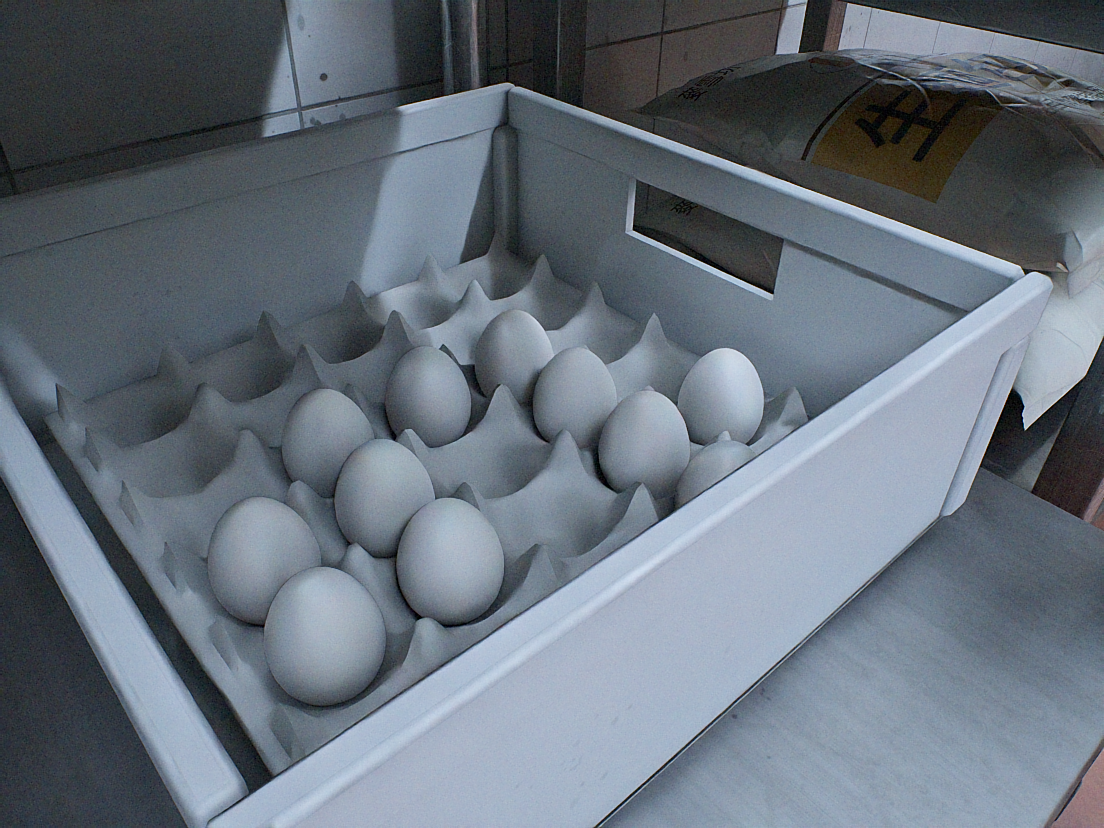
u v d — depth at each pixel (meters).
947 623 0.377
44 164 0.535
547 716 0.223
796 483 0.254
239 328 0.502
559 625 0.200
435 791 0.201
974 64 0.655
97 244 0.426
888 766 0.321
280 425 0.451
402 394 0.405
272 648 0.291
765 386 0.480
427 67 0.689
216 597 0.341
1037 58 1.501
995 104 0.576
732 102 0.685
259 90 0.606
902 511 0.364
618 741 0.265
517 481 0.419
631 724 0.265
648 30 0.835
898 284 0.393
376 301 0.526
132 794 0.307
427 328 0.542
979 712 0.341
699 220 0.749
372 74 0.659
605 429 0.391
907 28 1.158
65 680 0.345
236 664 0.304
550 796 0.249
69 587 0.207
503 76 0.743
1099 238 0.504
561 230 0.565
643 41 0.837
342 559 0.340
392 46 0.659
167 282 0.459
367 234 0.532
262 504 0.321
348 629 0.290
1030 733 0.333
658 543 0.221
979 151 0.555
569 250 0.566
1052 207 0.516
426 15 0.667
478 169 0.567
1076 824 0.506
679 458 0.384
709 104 0.692
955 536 0.422
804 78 0.680
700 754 0.324
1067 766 0.322
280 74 0.611
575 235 0.556
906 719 0.338
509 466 0.422
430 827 0.208
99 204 0.416
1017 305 0.330
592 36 0.790
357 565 0.332
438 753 0.186
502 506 0.381
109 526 0.401
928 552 0.413
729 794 0.311
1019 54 1.442
